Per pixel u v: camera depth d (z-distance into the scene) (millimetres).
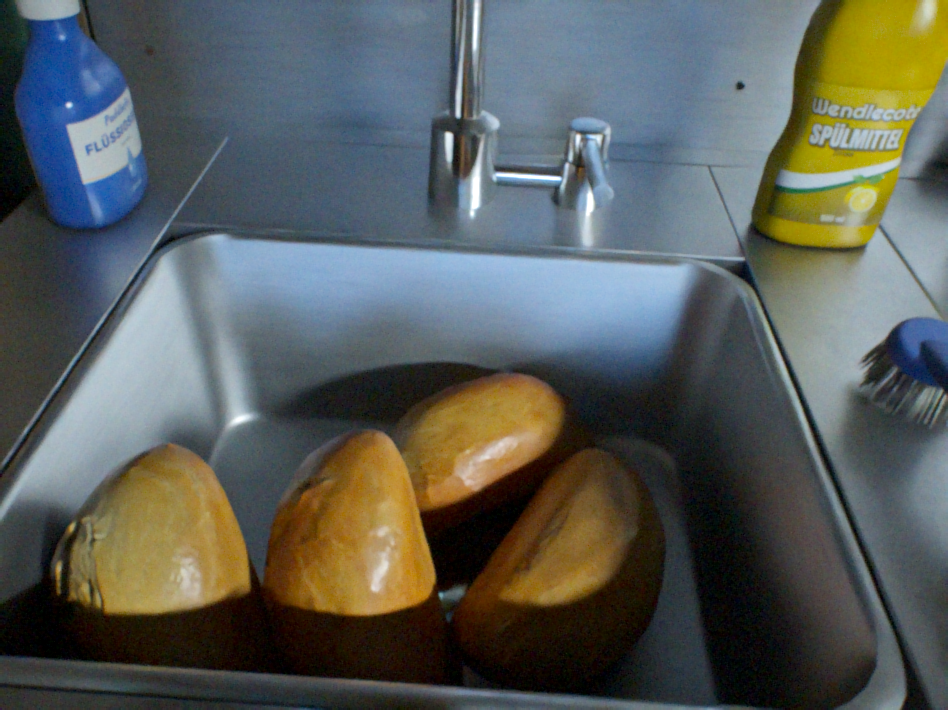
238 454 541
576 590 360
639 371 531
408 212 519
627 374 533
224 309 514
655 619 456
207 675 268
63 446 362
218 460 536
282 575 338
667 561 487
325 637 333
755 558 399
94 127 452
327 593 331
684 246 500
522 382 480
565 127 613
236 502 509
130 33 584
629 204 541
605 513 399
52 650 355
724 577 437
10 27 534
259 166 561
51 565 341
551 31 568
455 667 379
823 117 455
